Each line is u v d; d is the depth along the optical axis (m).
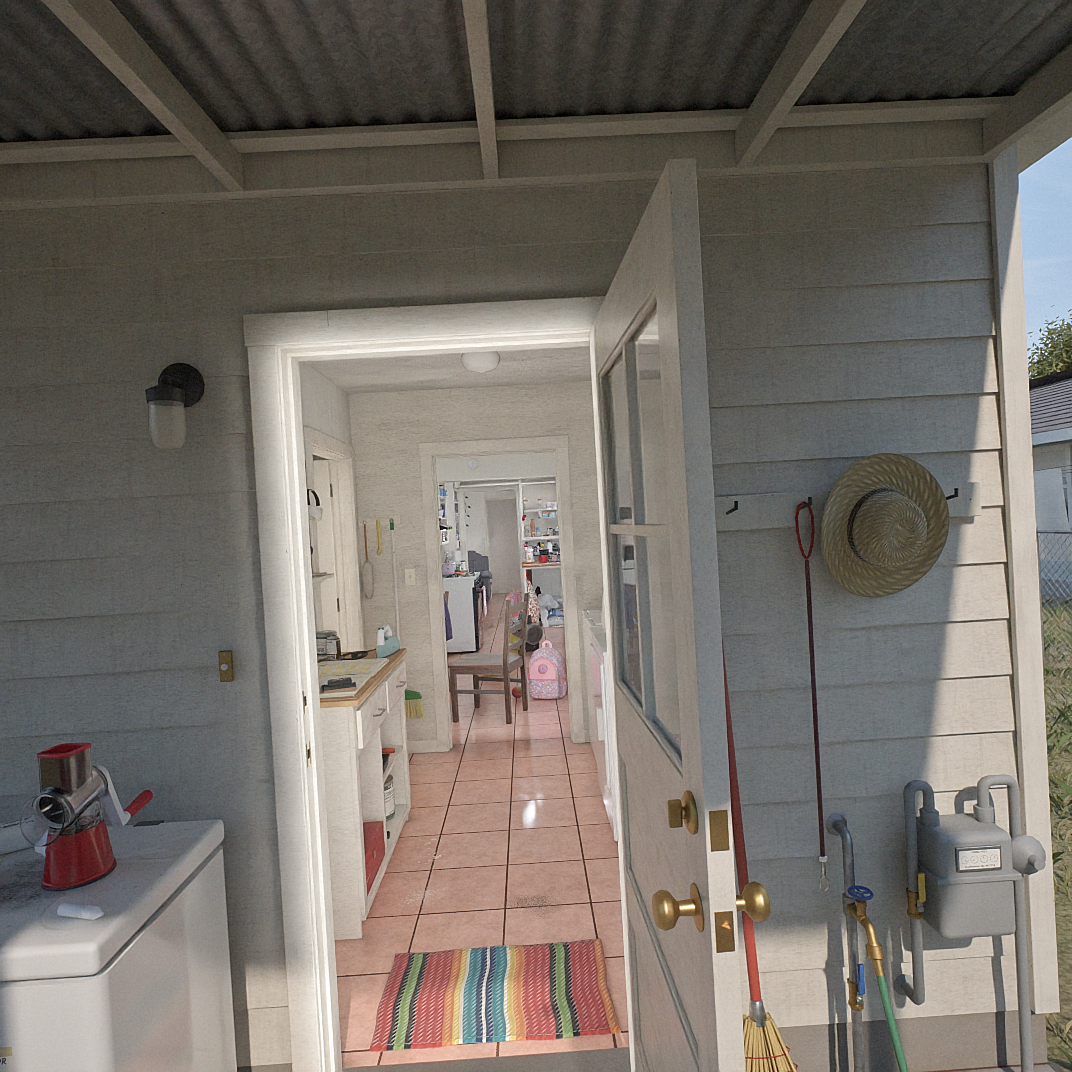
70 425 1.743
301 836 1.745
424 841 3.296
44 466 1.746
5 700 1.750
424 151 1.711
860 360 1.786
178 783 1.755
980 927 1.653
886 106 1.648
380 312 1.734
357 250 1.750
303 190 1.714
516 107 1.590
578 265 1.768
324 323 1.731
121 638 1.754
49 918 1.243
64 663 1.748
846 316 1.782
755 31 1.384
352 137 1.639
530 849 3.154
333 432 4.145
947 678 1.802
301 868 1.746
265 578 1.737
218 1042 1.555
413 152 1.711
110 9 1.152
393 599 4.593
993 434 1.791
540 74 1.489
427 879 2.940
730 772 1.667
